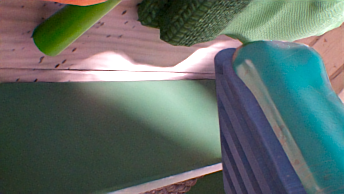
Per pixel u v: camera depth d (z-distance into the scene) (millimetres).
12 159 295
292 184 56
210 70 537
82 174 315
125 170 343
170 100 454
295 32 418
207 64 521
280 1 377
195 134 434
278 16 391
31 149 306
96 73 410
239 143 74
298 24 407
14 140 304
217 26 358
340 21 438
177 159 389
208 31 357
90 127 356
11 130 309
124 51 408
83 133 347
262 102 67
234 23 378
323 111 64
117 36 385
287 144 60
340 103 67
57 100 358
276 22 398
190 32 345
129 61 424
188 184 582
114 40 387
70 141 333
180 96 472
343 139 60
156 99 441
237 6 345
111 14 360
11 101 329
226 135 79
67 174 308
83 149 334
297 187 55
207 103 493
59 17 305
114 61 410
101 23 361
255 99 68
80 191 303
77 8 296
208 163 397
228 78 73
